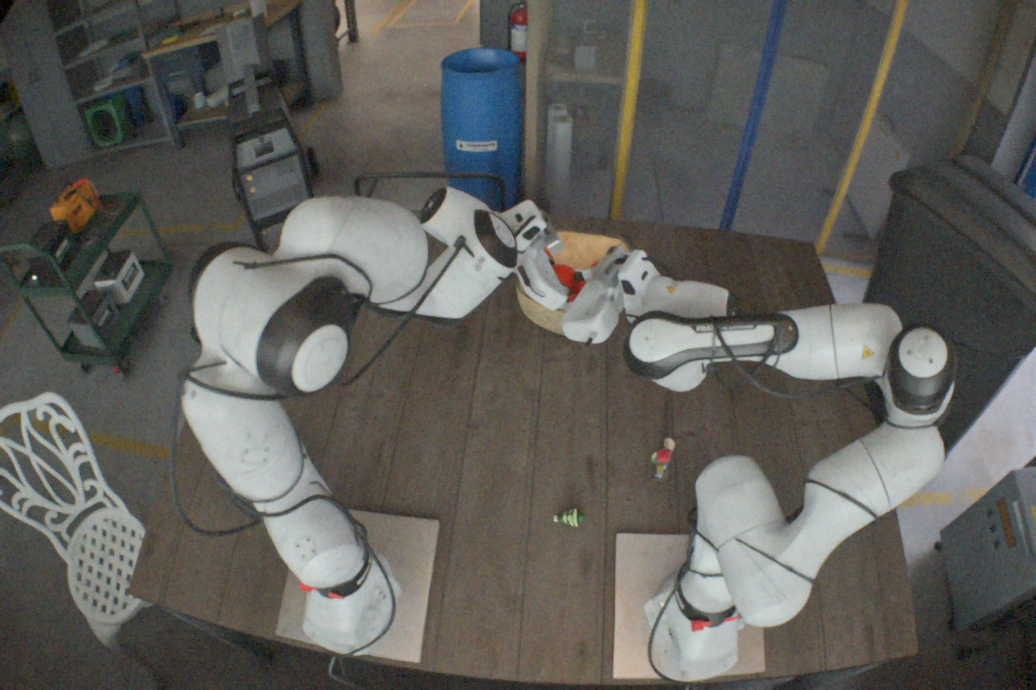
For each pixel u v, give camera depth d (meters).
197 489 1.105
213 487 1.112
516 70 2.398
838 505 0.643
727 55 3.223
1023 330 1.056
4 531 1.589
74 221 1.859
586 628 0.978
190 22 3.029
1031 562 1.185
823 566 1.046
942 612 1.610
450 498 1.138
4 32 2.354
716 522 0.726
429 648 0.941
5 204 3.311
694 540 1.075
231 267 0.504
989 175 1.298
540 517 1.119
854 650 0.923
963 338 1.261
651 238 1.668
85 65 3.147
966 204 1.173
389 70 4.195
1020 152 1.835
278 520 0.677
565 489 1.160
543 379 1.333
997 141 1.857
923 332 0.616
